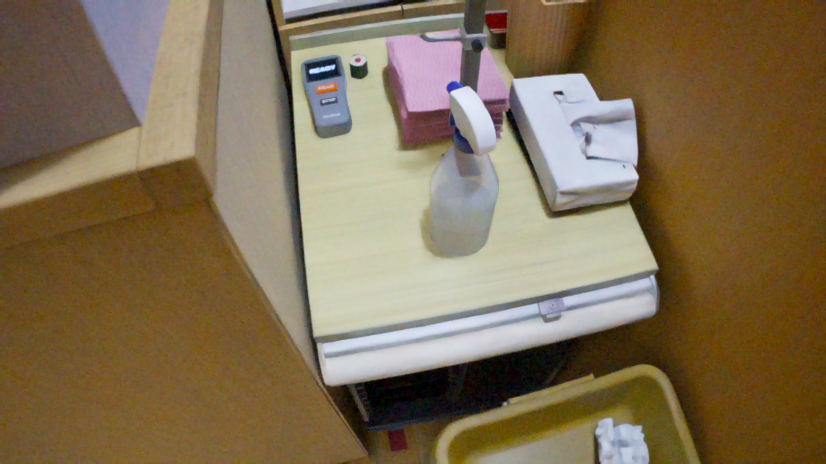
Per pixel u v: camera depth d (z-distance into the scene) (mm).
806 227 419
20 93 233
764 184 474
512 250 690
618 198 705
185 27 338
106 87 254
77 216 282
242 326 473
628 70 701
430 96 725
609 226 710
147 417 659
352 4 941
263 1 843
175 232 332
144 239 329
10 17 197
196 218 326
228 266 382
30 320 376
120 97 263
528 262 680
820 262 405
